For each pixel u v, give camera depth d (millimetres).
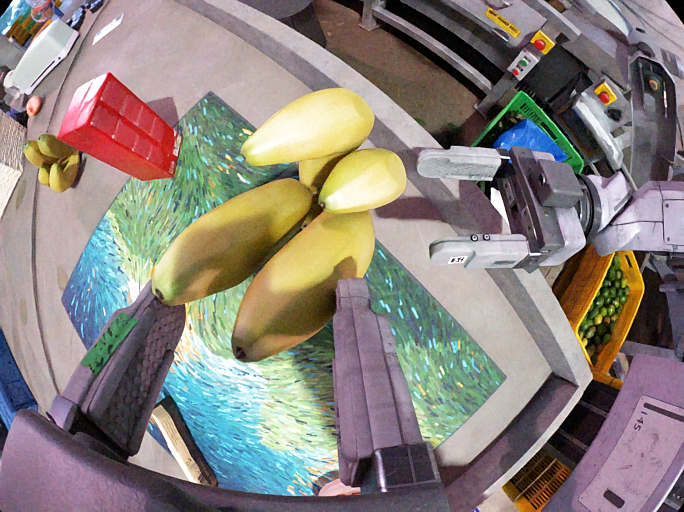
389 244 362
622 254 848
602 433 231
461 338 356
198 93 371
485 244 173
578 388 286
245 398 351
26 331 349
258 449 348
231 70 372
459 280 361
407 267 361
